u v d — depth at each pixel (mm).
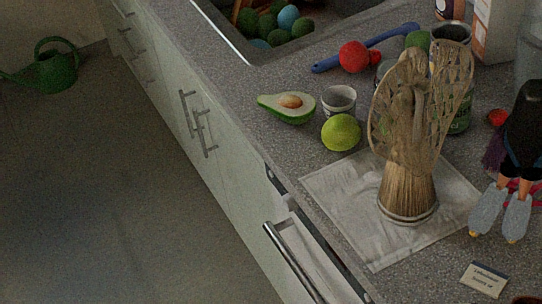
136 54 2219
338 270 1247
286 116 1248
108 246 2321
